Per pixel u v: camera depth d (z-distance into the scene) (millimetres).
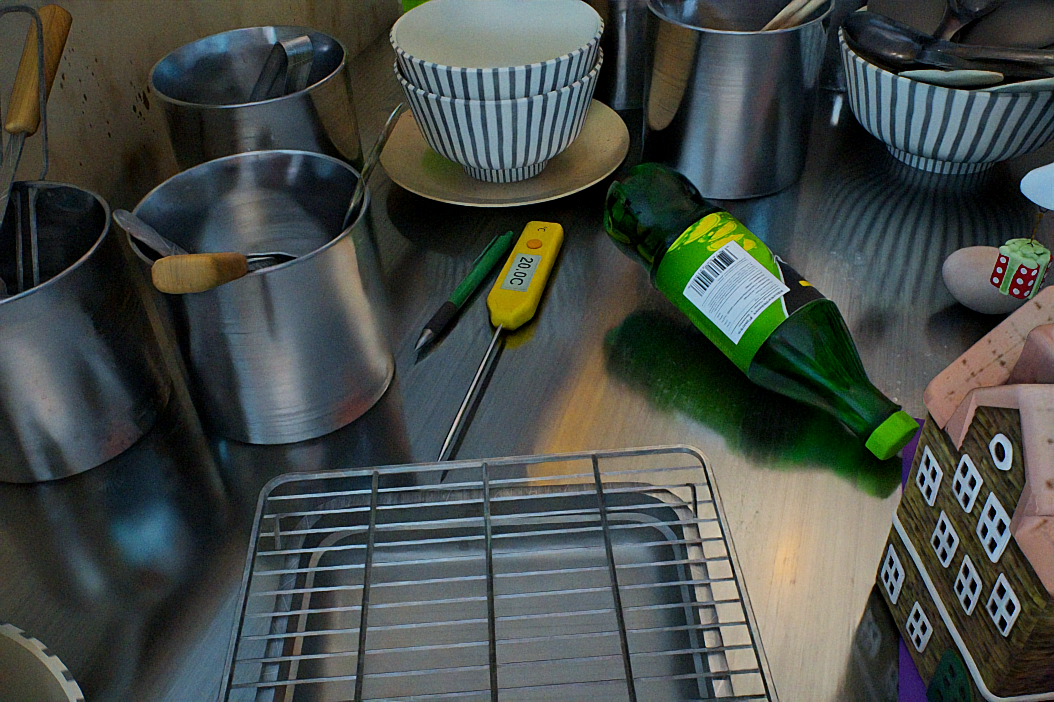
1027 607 313
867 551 457
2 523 493
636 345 582
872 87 677
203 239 555
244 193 555
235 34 699
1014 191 699
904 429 481
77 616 447
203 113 605
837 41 808
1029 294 451
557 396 550
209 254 370
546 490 450
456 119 652
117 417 515
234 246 572
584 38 706
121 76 654
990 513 329
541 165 729
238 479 510
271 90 733
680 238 541
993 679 341
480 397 552
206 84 706
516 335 594
